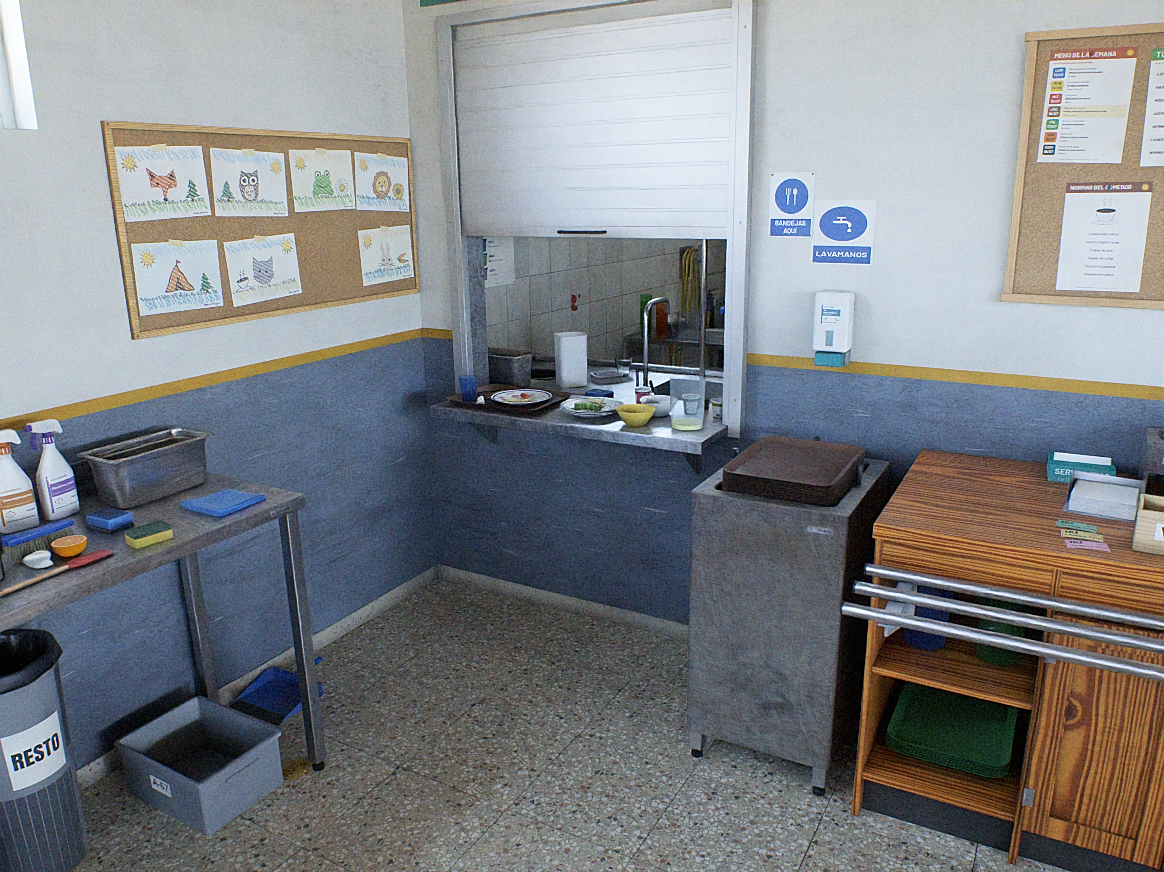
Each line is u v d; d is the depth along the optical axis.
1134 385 2.439
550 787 2.570
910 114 2.560
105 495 2.331
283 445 3.112
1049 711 2.065
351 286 3.289
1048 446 2.591
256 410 2.988
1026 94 2.379
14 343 2.263
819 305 2.739
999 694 2.147
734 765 2.654
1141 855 2.034
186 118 2.618
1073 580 1.987
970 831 2.305
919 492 2.361
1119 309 2.412
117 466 2.272
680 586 3.364
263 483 3.053
